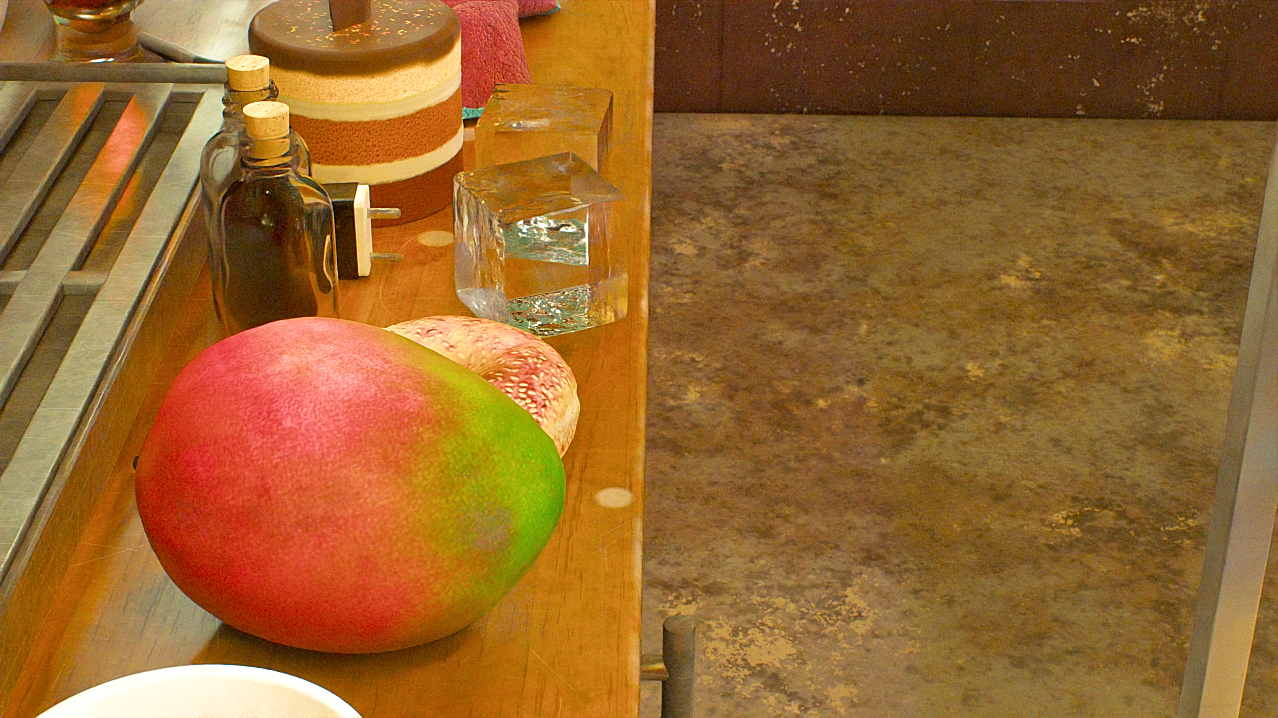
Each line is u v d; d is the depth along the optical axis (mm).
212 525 556
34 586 595
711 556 2287
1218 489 1348
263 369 574
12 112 891
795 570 2265
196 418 568
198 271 801
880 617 2191
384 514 550
